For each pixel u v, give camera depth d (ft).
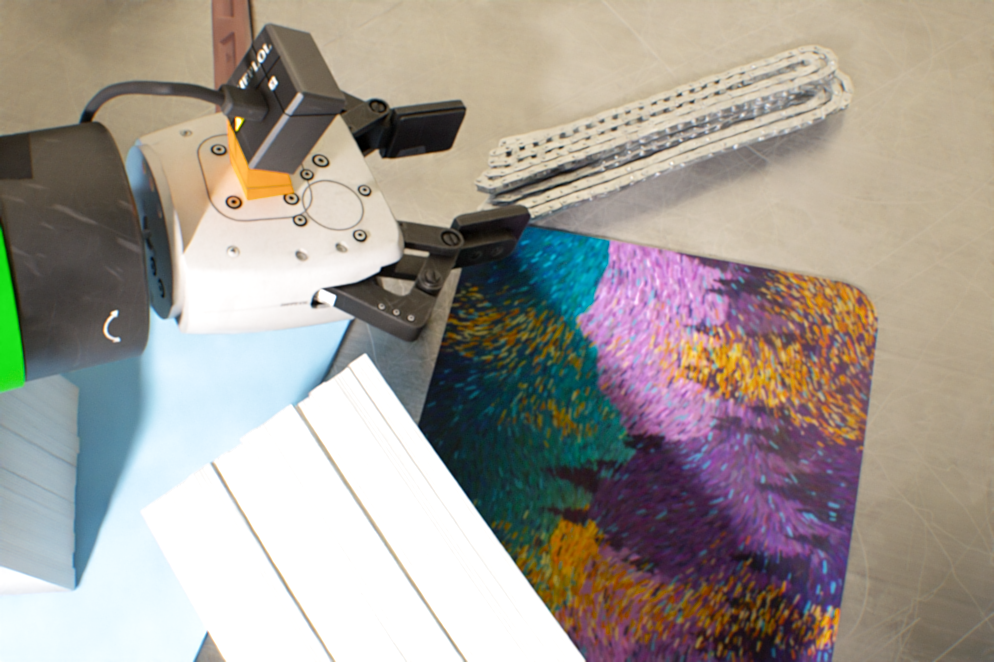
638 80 2.028
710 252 1.868
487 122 2.026
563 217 1.927
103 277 1.227
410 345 1.860
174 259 1.314
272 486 1.407
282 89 1.247
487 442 1.764
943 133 1.914
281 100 1.247
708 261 1.850
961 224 1.837
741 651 1.585
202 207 1.359
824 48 1.919
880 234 1.846
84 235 1.208
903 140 1.916
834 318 1.782
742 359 1.772
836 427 1.708
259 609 1.343
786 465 1.693
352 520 1.376
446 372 1.821
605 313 1.832
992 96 1.935
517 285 1.871
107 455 1.825
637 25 2.081
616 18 2.093
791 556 1.634
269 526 1.390
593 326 1.825
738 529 1.661
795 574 1.622
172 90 1.171
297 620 1.331
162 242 1.337
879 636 1.578
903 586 1.604
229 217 1.366
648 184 1.935
